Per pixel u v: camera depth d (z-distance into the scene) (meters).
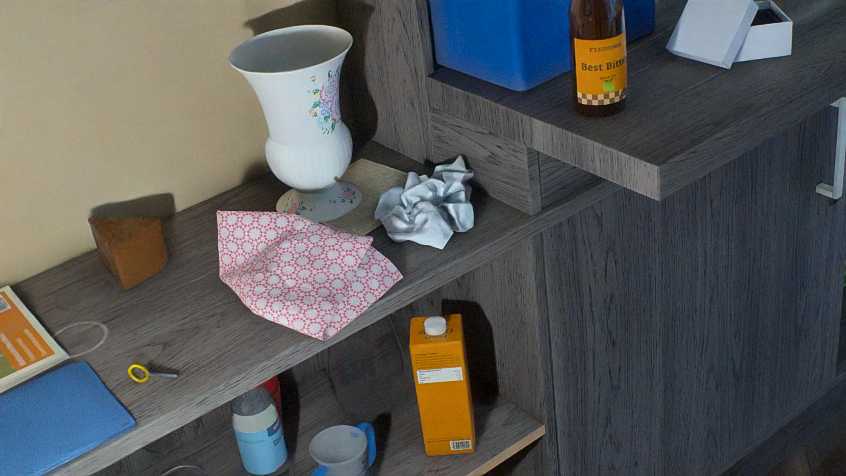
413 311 1.866
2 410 1.242
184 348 1.324
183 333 1.351
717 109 1.366
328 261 1.362
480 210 1.520
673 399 1.872
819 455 2.314
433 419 1.609
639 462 1.873
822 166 1.918
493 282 1.633
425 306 1.826
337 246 1.373
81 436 1.188
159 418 1.217
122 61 1.495
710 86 1.424
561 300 1.597
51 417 1.221
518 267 1.566
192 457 1.705
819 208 1.959
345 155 1.521
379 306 1.364
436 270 1.405
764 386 2.052
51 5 1.409
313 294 1.337
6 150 1.437
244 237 1.419
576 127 1.368
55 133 1.471
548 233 1.530
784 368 2.077
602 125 1.364
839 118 1.828
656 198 1.284
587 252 1.597
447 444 1.632
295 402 1.791
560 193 1.512
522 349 1.644
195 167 1.621
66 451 1.170
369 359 1.866
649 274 1.708
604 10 1.314
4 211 1.463
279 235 1.411
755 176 1.799
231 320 1.363
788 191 1.876
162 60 1.531
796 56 1.473
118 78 1.500
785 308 2.003
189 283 1.447
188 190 1.626
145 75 1.523
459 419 1.608
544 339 1.605
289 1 1.624
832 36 1.516
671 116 1.364
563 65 1.492
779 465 2.304
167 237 1.558
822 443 2.343
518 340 1.643
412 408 1.745
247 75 1.433
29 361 1.311
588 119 1.383
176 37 1.532
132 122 1.535
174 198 1.616
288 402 1.793
